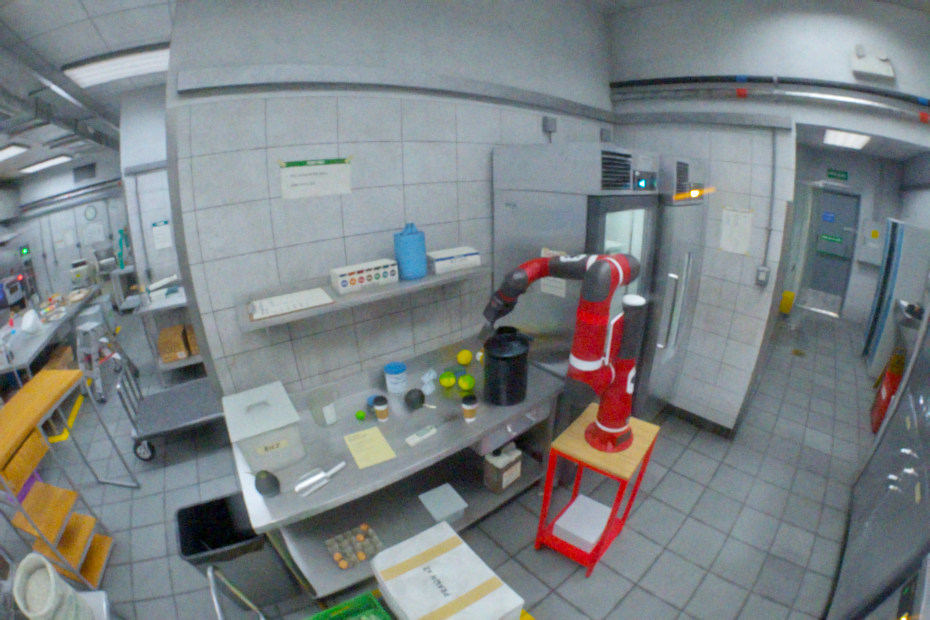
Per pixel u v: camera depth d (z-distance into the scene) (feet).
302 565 4.013
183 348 9.708
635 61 7.317
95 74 5.134
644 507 5.757
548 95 6.468
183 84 2.906
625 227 6.324
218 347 4.021
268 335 4.112
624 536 5.179
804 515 4.225
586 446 4.280
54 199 12.600
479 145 5.950
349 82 4.212
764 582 3.277
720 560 4.098
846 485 4.337
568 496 6.337
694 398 7.889
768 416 7.551
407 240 4.795
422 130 5.234
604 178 4.669
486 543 5.365
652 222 5.829
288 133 4.047
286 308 3.906
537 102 6.326
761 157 5.666
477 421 4.801
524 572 4.719
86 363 9.137
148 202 9.342
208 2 2.804
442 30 4.959
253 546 3.328
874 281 10.882
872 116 3.386
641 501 5.921
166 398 7.319
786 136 5.093
